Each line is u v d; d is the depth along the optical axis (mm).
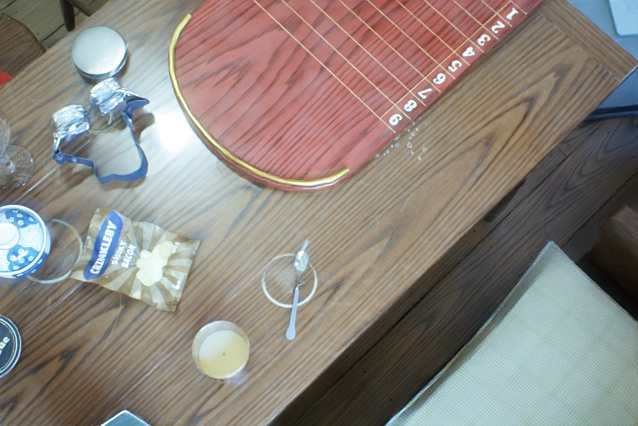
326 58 1375
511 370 1410
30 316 1271
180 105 1351
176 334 1264
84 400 1235
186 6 1425
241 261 1297
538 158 1347
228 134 1336
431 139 1356
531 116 1368
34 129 1359
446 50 1380
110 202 1324
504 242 2078
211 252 1301
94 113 1367
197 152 1348
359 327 1268
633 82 2000
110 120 1364
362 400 1966
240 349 1228
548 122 1365
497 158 1347
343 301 1279
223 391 1240
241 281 1288
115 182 1333
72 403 1234
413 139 1356
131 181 1334
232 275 1290
